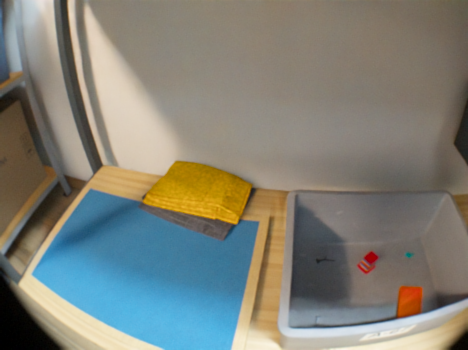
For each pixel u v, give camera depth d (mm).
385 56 523
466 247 325
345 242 532
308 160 688
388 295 400
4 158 575
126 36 592
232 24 547
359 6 482
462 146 461
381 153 644
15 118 632
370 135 624
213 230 554
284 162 703
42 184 771
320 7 500
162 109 682
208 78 619
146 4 545
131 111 702
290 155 689
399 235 511
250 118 655
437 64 502
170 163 771
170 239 530
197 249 512
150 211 590
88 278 406
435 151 612
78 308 335
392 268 456
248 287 437
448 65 495
